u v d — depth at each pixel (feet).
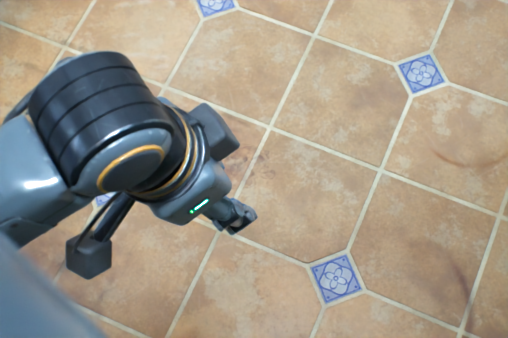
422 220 4.595
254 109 4.922
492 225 4.575
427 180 4.699
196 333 4.353
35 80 5.041
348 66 5.035
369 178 4.713
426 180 4.699
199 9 5.245
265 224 4.606
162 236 4.589
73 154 1.378
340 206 4.643
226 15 5.217
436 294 4.415
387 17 5.182
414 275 4.461
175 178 1.647
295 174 4.734
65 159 1.396
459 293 4.415
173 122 1.633
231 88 4.988
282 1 5.253
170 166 1.583
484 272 4.461
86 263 1.729
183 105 4.945
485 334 4.319
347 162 4.759
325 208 4.640
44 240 4.596
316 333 4.339
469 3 5.212
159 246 4.565
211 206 1.889
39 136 1.505
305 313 4.385
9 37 5.179
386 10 5.205
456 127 4.839
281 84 4.992
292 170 4.745
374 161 4.757
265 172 4.743
